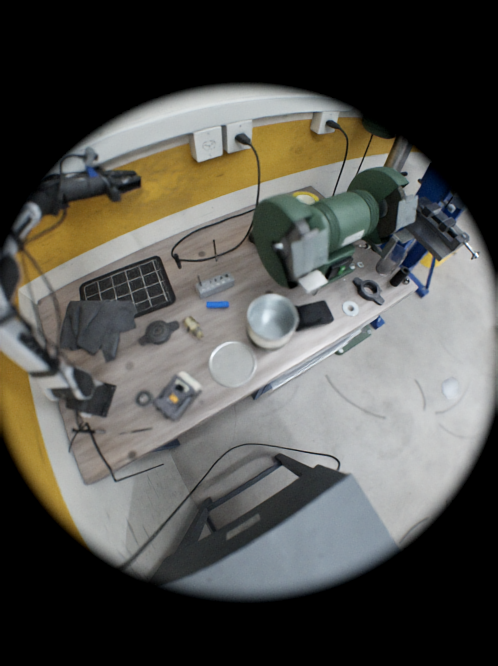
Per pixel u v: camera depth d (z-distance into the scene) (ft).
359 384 4.922
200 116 1.626
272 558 1.348
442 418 4.632
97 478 1.688
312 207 1.778
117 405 1.918
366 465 4.287
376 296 2.317
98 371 2.029
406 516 3.876
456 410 4.695
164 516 2.684
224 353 2.089
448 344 5.338
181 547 2.092
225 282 2.292
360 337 5.175
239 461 4.306
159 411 1.777
